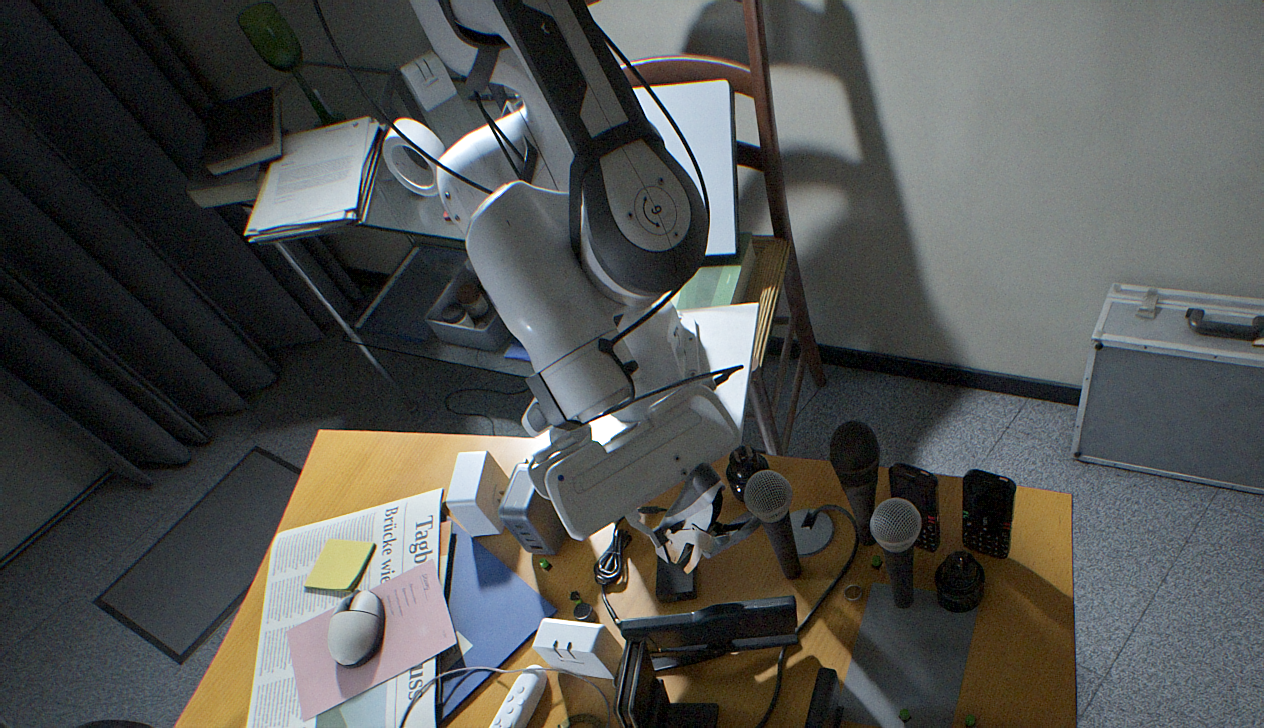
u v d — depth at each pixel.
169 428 2.377
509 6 0.584
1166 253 1.521
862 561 0.940
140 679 2.063
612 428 1.225
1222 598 1.645
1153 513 1.754
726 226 1.514
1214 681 1.576
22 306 2.024
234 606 2.111
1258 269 1.484
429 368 2.376
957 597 0.861
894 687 0.867
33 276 2.040
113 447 2.324
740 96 1.573
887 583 0.922
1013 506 0.821
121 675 2.079
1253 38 1.210
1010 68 1.355
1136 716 1.574
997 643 0.868
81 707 2.056
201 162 1.698
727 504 1.010
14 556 2.331
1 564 2.318
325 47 1.873
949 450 1.920
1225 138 1.327
